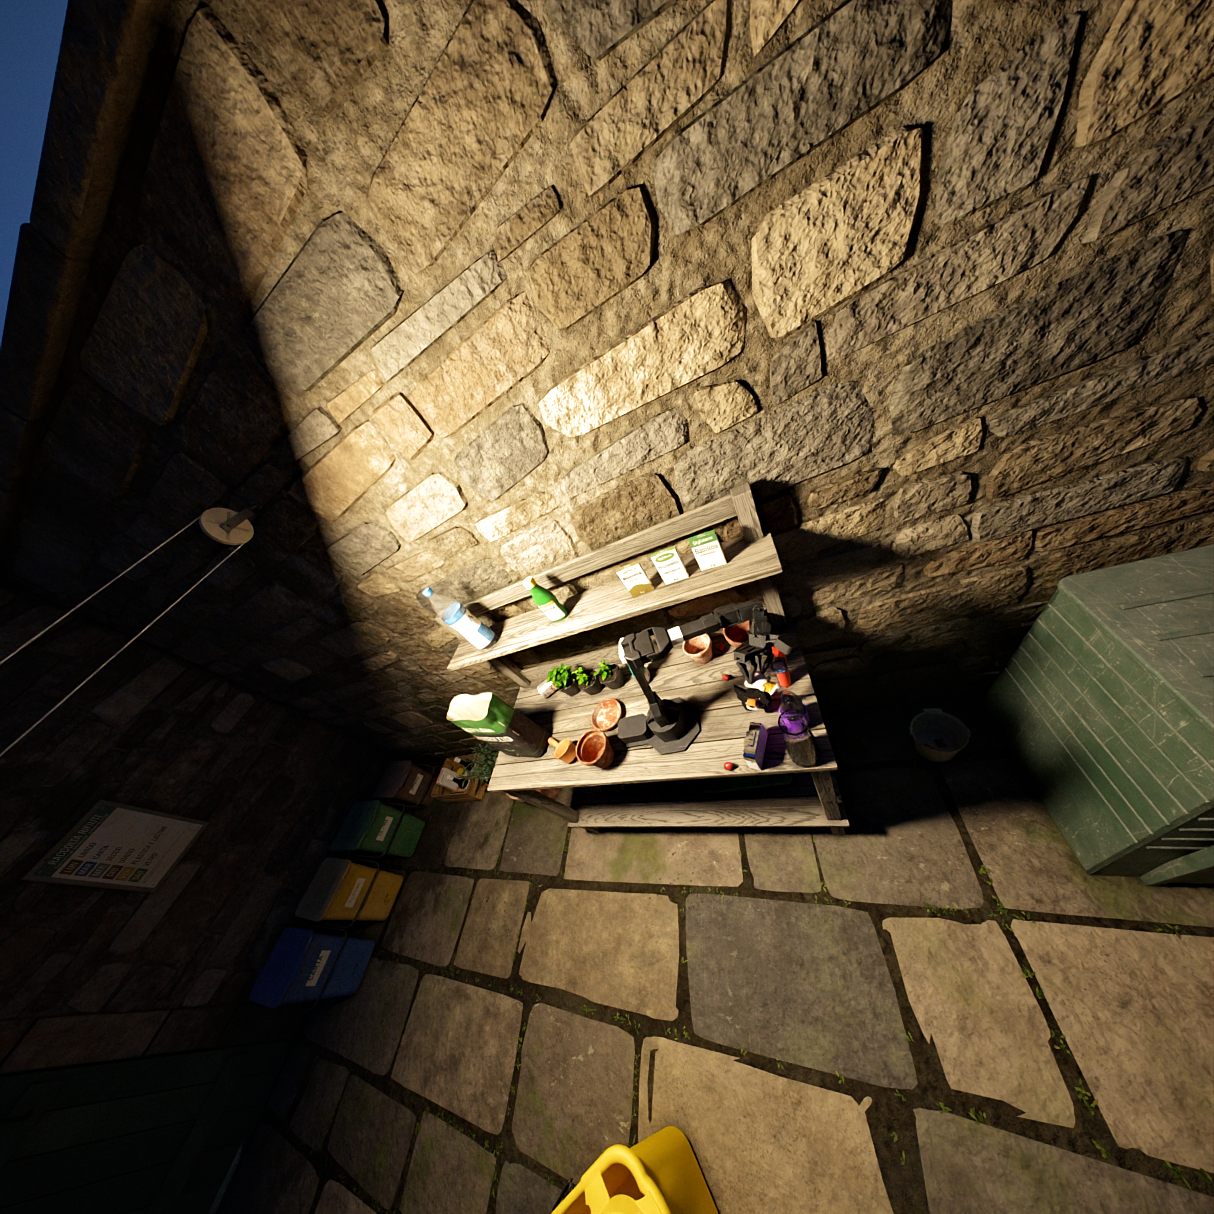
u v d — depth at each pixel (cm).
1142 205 55.0
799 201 58.3
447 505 110.2
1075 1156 88.0
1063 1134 90.3
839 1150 104.2
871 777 154.9
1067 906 110.5
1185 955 96.6
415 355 80.9
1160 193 54.0
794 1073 116.7
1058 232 58.1
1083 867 113.4
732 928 146.9
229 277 74.1
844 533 103.3
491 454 96.8
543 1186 128.8
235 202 65.6
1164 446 79.4
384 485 108.6
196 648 201.1
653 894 168.9
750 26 48.2
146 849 185.5
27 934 154.9
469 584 136.8
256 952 210.6
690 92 52.0
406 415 90.9
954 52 48.1
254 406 93.6
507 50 51.1
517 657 171.5
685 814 161.4
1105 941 103.7
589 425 88.2
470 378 83.3
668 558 100.5
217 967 197.7
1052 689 109.2
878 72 49.3
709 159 56.2
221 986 197.3
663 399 83.0
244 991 203.9
